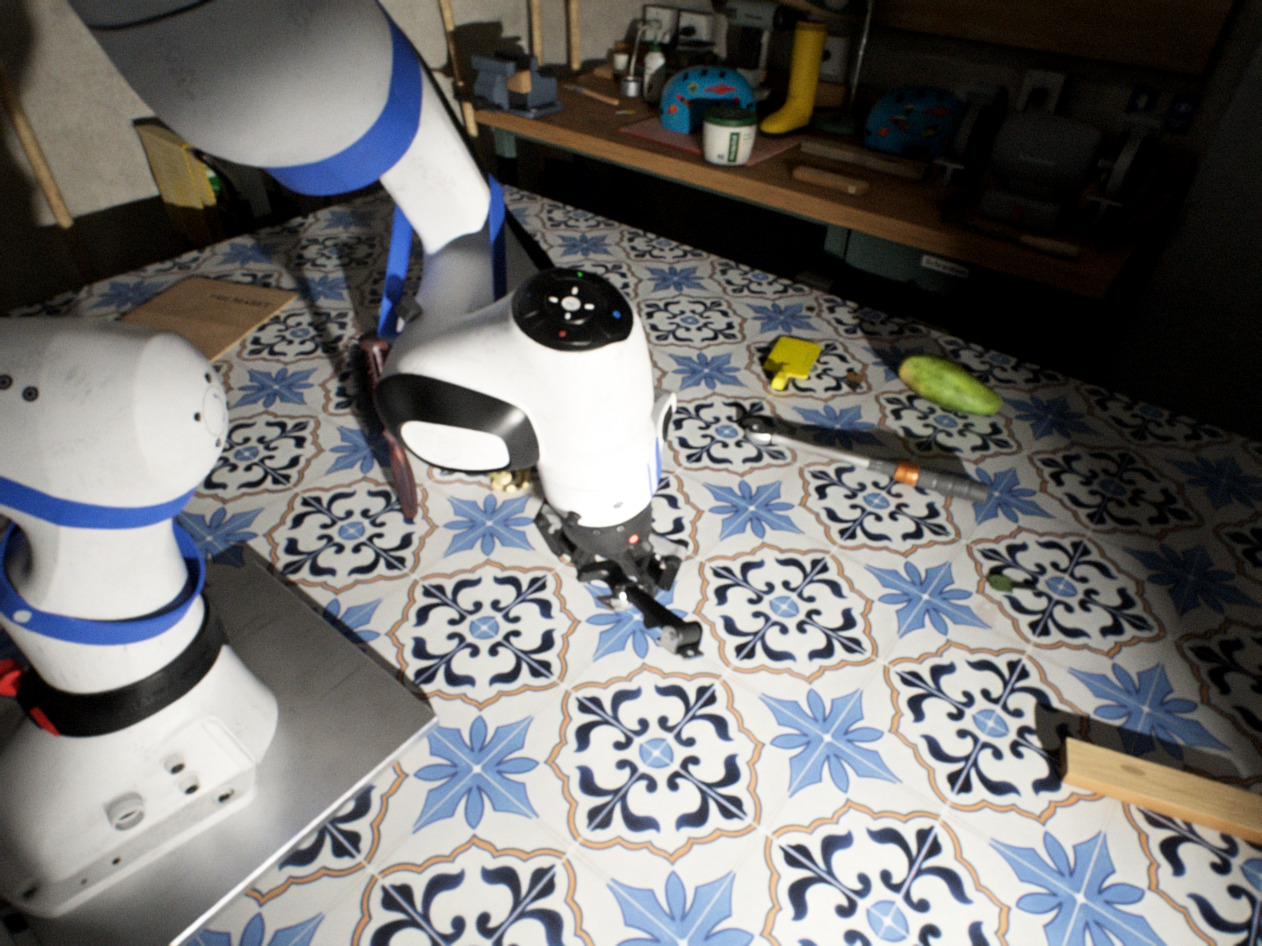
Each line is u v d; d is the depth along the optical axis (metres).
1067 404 1.114
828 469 0.987
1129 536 0.905
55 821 0.540
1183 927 0.578
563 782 0.655
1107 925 0.578
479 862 0.603
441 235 0.520
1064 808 0.648
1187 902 0.592
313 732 0.670
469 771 0.661
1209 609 0.821
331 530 0.880
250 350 1.172
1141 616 0.811
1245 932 0.576
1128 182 1.395
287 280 1.352
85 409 0.404
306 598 0.803
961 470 0.992
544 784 0.654
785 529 0.900
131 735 0.555
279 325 1.232
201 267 1.383
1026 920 0.580
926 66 1.911
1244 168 1.274
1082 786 0.659
